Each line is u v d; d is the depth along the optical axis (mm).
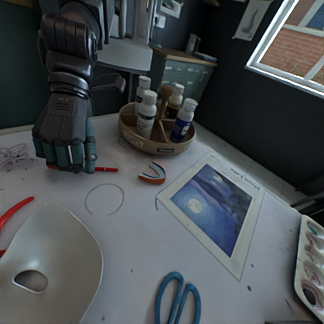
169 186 322
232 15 1508
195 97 1982
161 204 285
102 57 581
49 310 151
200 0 1499
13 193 230
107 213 245
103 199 261
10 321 143
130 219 248
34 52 1045
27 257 171
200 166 403
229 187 371
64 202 240
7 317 144
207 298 198
